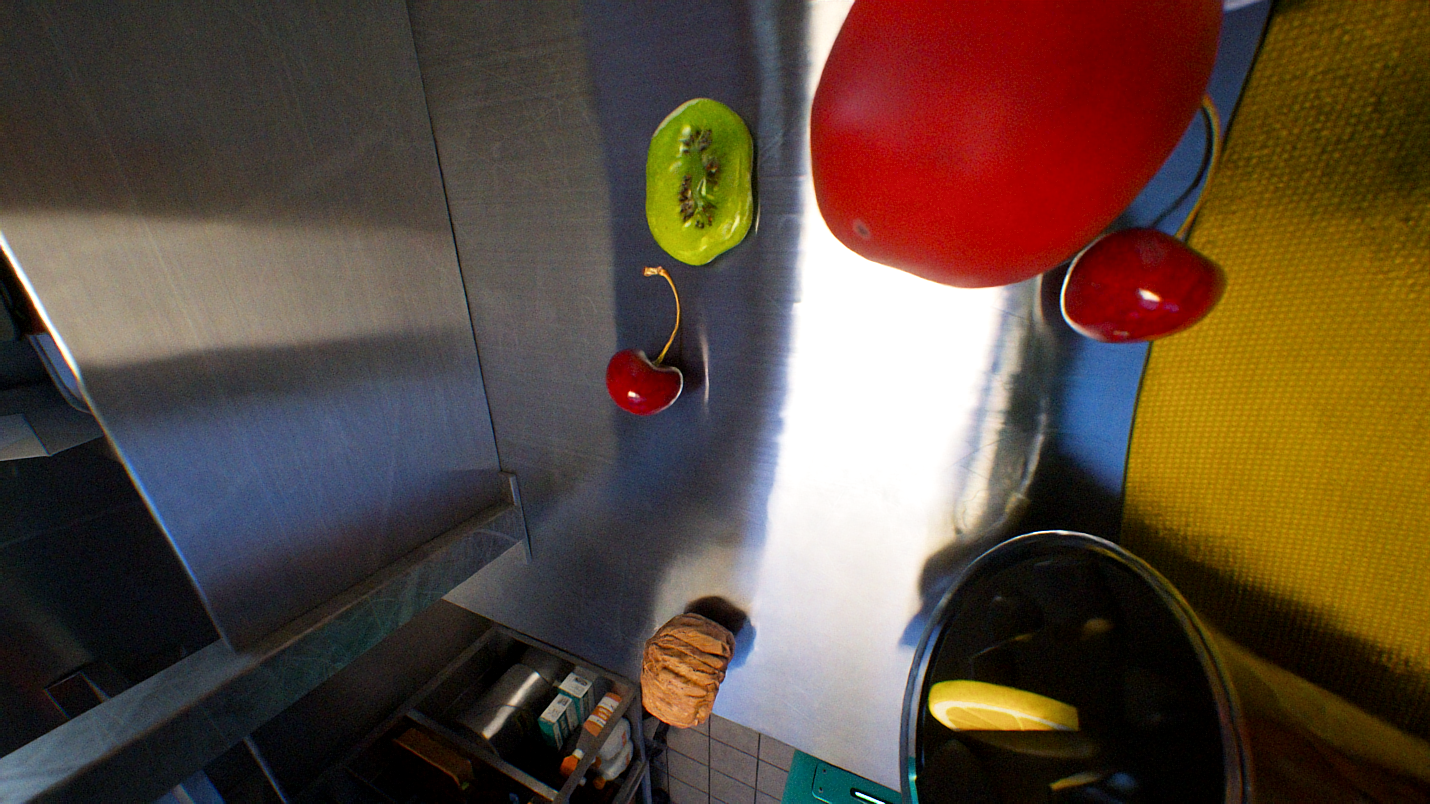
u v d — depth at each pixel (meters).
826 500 0.163
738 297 0.149
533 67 0.149
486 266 0.187
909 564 0.159
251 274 0.133
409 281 0.175
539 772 1.717
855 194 0.076
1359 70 0.084
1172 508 0.120
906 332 0.132
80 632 0.855
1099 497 0.128
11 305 0.293
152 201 0.114
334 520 0.164
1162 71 0.054
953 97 0.058
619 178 0.151
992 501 0.140
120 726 0.122
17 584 0.783
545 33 0.143
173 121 0.115
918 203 0.068
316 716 1.264
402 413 0.180
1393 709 0.117
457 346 0.198
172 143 0.115
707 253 0.141
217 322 0.128
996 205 0.063
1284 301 0.098
